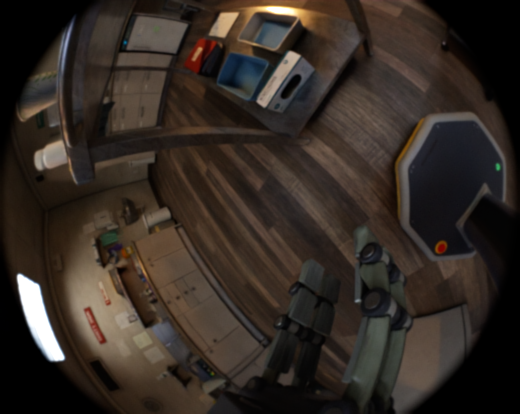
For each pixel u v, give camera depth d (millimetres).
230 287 1910
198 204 1792
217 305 1860
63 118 59
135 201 2762
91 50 69
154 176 3076
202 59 716
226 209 1423
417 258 496
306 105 532
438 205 267
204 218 1782
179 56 1372
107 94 1284
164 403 638
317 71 448
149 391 703
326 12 376
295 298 109
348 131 619
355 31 272
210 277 2154
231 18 544
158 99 1732
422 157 280
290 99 549
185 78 1373
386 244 615
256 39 527
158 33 896
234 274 1704
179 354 1448
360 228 101
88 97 145
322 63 420
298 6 433
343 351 921
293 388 52
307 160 807
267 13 371
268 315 1521
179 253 2105
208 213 1680
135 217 2464
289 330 90
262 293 1448
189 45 1182
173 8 735
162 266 1851
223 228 1553
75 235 1577
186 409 700
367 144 579
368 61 414
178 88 1524
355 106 554
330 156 718
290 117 593
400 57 297
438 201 266
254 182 1106
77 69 52
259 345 1654
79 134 103
